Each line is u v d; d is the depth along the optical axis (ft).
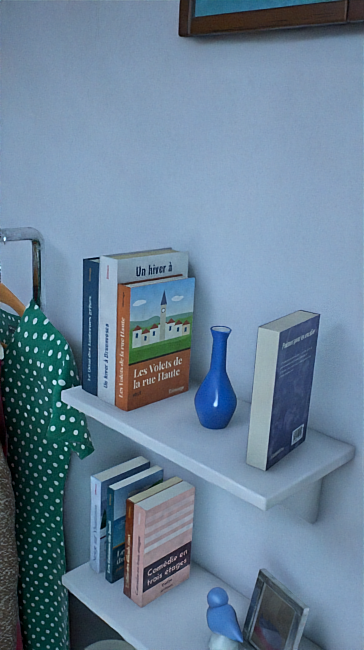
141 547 3.246
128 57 3.405
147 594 3.348
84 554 4.598
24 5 3.979
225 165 3.062
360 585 2.924
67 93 3.826
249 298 3.098
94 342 3.111
